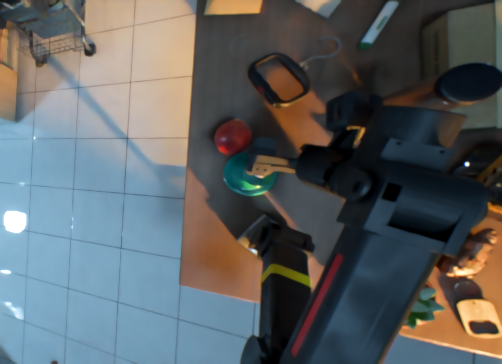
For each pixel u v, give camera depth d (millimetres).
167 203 1419
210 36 694
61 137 1710
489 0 489
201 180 705
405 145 285
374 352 262
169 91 1413
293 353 309
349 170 312
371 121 320
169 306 1416
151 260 1457
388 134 300
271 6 636
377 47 555
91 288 1618
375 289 262
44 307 1772
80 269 1651
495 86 329
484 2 492
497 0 443
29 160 1823
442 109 372
